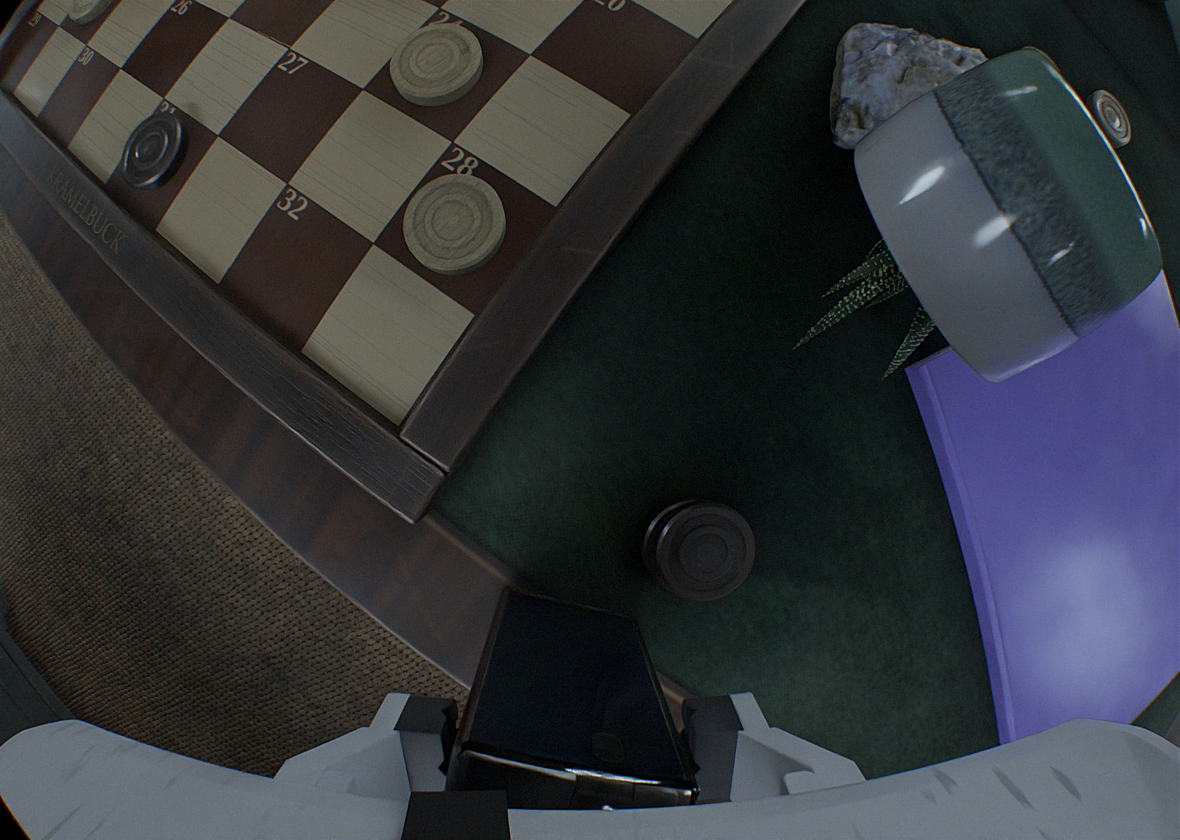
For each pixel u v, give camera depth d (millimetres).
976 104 116
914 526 204
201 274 175
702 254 198
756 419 199
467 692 909
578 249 179
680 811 74
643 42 185
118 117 170
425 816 68
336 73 177
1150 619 205
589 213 179
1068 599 200
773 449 200
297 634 889
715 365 198
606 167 179
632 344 196
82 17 160
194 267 175
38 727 64
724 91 181
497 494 194
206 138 174
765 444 200
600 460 196
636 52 185
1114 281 109
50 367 844
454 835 64
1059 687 201
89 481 855
